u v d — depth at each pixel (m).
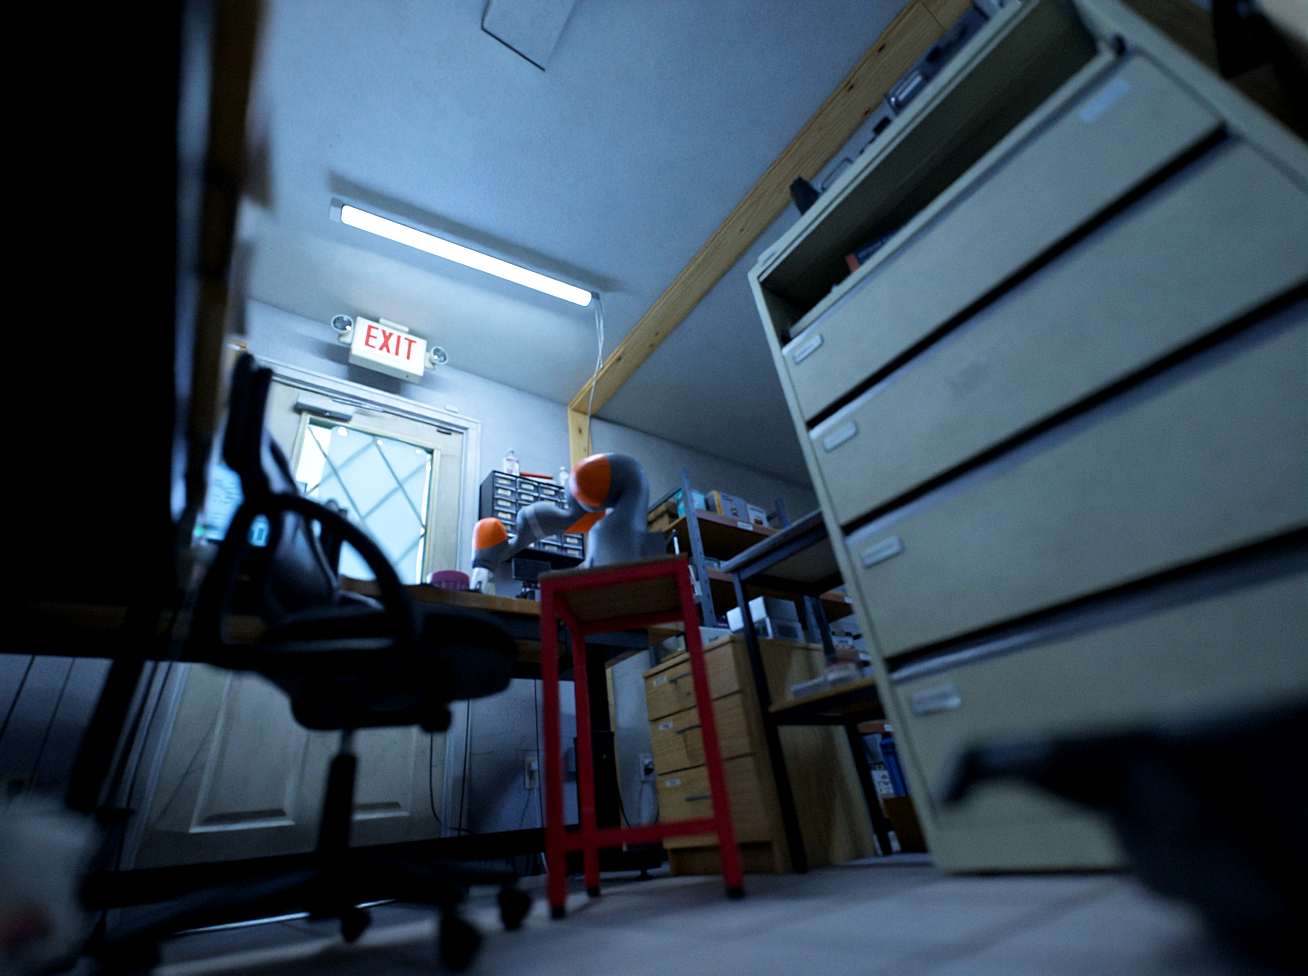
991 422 1.094
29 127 0.474
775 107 2.193
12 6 0.409
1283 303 0.849
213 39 0.484
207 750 1.855
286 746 1.979
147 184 0.521
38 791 1.589
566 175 2.335
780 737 1.591
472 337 3.021
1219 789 0.378
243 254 0.708
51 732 1.656
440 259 2.606
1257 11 0.924
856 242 1.678
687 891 1.270
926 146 1.459
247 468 0.948
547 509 2.125
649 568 1.392
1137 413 0.910
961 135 1.437
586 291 2.767
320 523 0.958
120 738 1.034
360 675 1.002
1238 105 0.888
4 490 0.883
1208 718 0.370
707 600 2.742
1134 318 0.940
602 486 1.676
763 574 1.804
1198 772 0.386
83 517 0.969
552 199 2.416
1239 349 0.827
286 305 2.733
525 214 2.462
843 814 1.587
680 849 1.673
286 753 1.970
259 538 1.913
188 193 0.532
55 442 0.803
